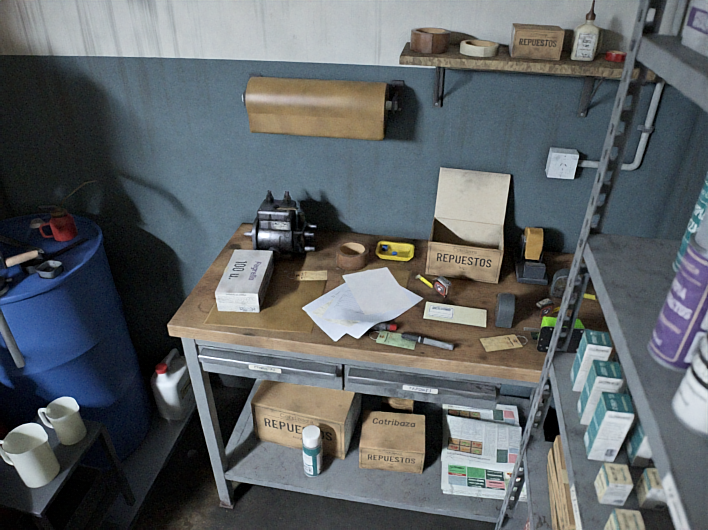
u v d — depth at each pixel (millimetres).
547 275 1620
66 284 1611
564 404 908
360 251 1688
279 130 1526
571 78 1446
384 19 1450
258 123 1525
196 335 1409
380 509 1894
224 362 1429
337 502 1917
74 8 1578
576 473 790
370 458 1779
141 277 2133
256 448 1879
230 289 1436
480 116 1549
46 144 1866
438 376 1368
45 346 1633
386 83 1452
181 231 1971
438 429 1958
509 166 1616
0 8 1616
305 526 1836
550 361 1002
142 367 2441
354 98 1437
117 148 1824
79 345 1718
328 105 1453
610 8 1334
